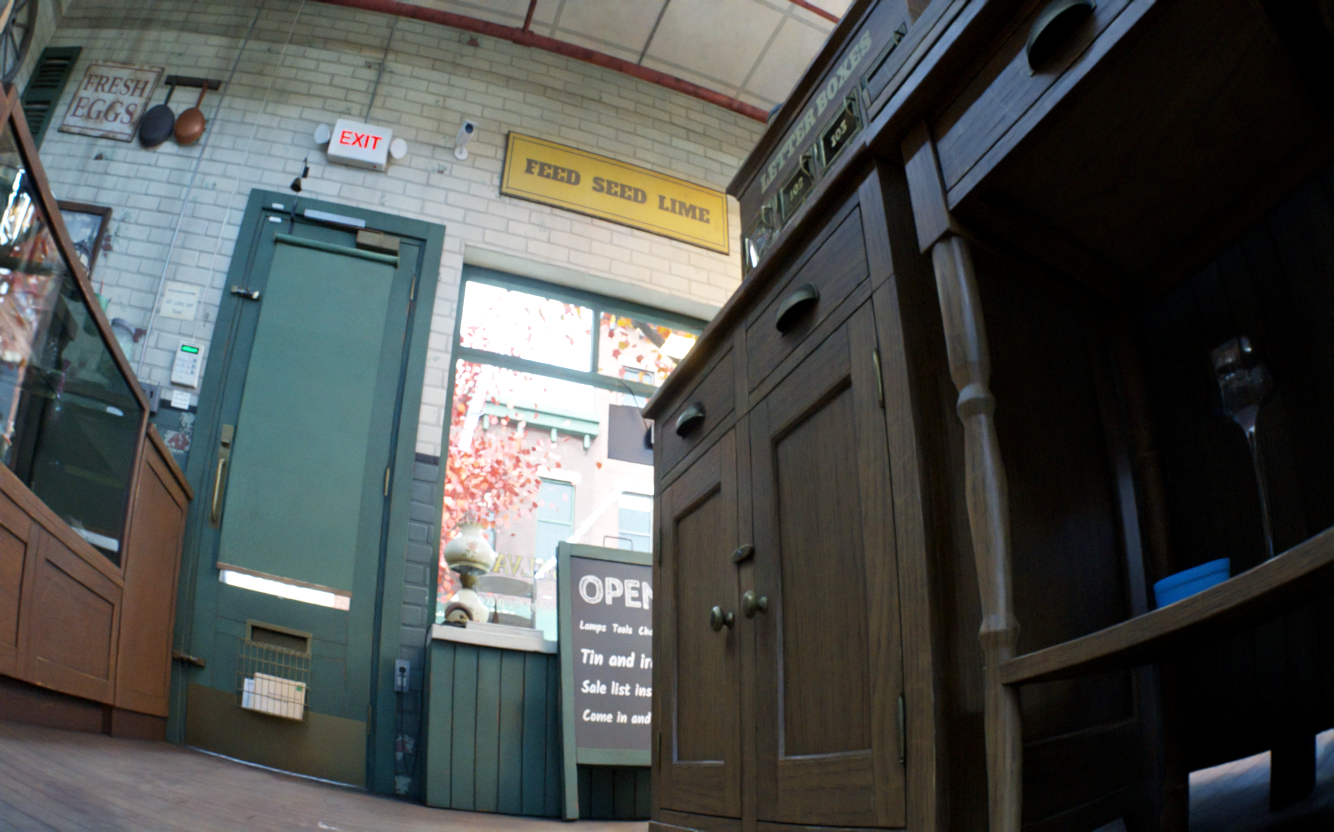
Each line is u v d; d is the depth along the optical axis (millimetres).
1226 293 757
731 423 1173
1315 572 299
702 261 3957
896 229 836
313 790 2012
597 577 2733
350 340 3025
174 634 2308
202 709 2285
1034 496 814
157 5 3040
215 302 2802
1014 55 615
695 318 3997
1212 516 753
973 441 642
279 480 2708
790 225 1021
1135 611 834
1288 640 591
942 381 787
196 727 2248
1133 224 724
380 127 3352
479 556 2909
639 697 2556
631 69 3709
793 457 995
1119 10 478
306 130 3242
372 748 2555
